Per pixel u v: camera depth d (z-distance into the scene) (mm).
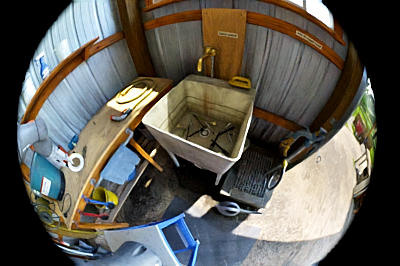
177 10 487
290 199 890
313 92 493
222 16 416
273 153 1101
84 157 473
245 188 973
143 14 548
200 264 584
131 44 705
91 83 618
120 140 602
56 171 298
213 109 930
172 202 1060
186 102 991
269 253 521
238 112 826
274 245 577
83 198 354
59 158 248
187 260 624
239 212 879
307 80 462
